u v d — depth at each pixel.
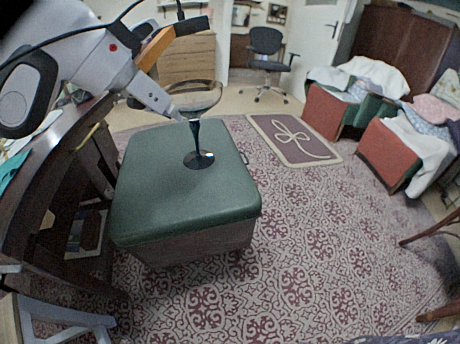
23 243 0.104
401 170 0.904
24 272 0.320
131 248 0.344
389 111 1.000
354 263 0.748
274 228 0.818
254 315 0.587
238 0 1.880
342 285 0.681
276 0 1.970
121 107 1.611
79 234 0.486
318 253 0.764
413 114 0.838
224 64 1.794
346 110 1.114
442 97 0.815
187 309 0.569
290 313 0.601
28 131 0.074
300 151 1.213
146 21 0.103
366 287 0.678
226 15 1.200
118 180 0.366
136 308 0.532
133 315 0.513
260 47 1.565
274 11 2.170
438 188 1.392
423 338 0.219
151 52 0.153
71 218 0.315
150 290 0.585
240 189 0.380
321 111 1.336
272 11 2.169
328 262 0.742
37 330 0.300
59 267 0.236
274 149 1.184
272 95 2.013
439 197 1.276
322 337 0.547
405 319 0.574
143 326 0.498
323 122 1.367
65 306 0.437
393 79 0.993
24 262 0.141
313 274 0.703
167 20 1.066
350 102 1.086
